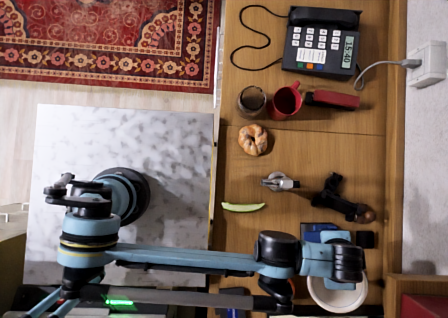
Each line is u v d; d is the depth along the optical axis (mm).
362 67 908
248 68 885
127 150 814
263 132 854
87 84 1733
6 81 1711
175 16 1790
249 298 352
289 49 869
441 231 698
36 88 1718
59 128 805
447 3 721
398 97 858
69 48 1739
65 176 491
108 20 1763
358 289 593
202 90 1775
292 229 866
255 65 887
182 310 1122
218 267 380
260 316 846
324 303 597
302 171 878
